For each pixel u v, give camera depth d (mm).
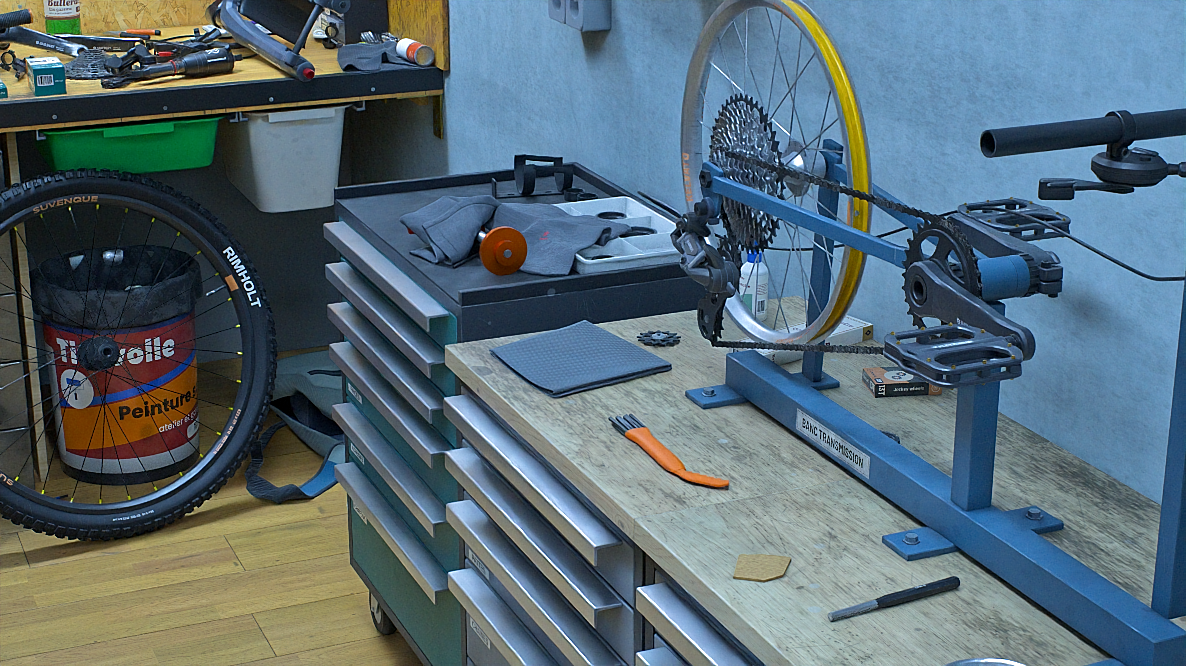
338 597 3630
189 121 3925
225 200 4739
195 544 3846
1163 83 2016
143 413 4075
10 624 3528
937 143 2417
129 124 3892
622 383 2435
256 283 4012
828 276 2361
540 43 3580
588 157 3442
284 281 4862
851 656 1770
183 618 3550
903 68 2466
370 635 3489
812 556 1967
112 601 3614
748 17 2828
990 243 1992
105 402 3895
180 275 4215
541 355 2510
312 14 3928
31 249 4584
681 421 2314
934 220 1867
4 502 3732
